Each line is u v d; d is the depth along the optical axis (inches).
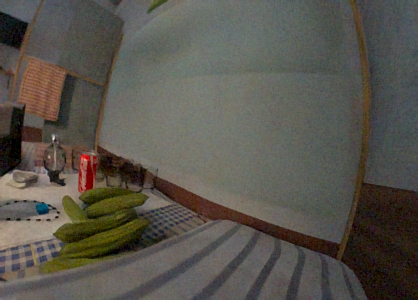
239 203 21.96
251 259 6.97
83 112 47.40
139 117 36.68
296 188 18.00
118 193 15.01
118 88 46.06
